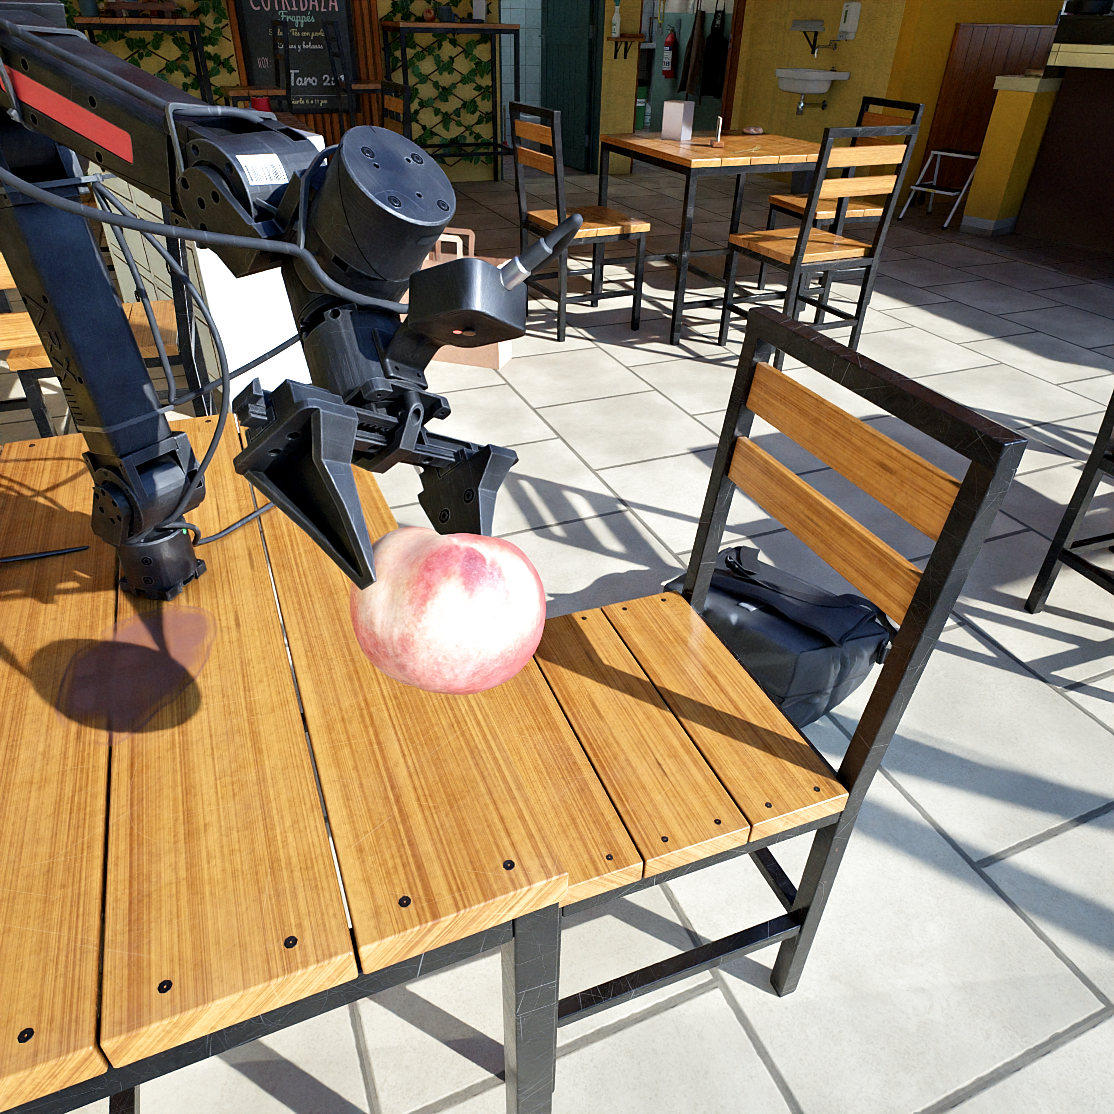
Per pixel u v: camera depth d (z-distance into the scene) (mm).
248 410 358
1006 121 5016
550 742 951
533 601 377
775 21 6635
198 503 706
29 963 448
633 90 6814
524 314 399
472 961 1189
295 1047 1086
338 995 481
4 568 760
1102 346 3533
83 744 581
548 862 508
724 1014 1133
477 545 370
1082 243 5135
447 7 5602
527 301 3681
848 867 1334
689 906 1270
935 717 1626
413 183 399
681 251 3223
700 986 1165
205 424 1030
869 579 856
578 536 2164
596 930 1233
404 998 1143
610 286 4166
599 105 6766
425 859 508
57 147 561
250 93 4957
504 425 2737
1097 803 1454
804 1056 1089
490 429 2709
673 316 3379
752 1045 1100
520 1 7459
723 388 3048
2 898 480
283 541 807
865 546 856
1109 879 1324
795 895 1088
